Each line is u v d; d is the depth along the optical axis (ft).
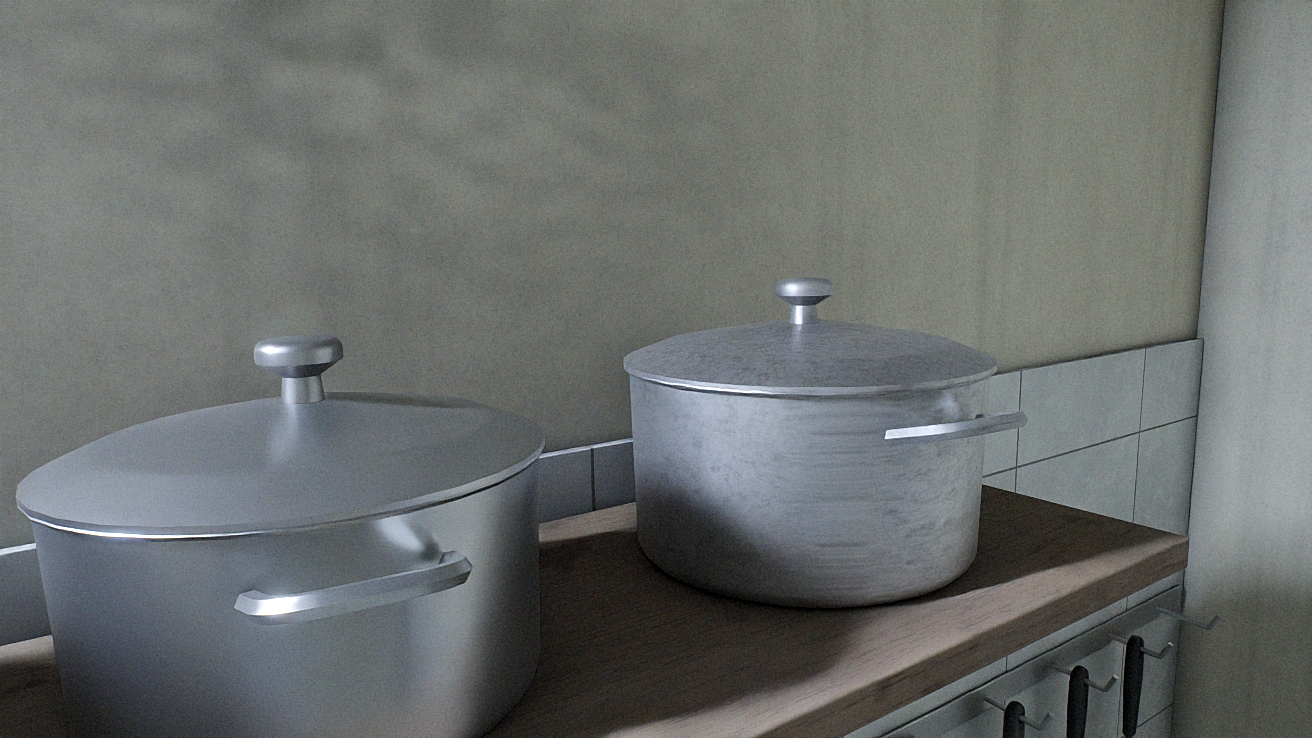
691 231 2.019
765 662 1.198
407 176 1.624
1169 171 3.276
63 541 0.858
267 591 0.836
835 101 2.234
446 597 0.935
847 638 1.265
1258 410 3.413
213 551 0.820
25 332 1.319
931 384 1.294
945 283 2.584
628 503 1.925
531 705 1.100
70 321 1.350
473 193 1.702
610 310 1.918
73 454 1.003
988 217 2.665
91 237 1.352
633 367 1.483
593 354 1.907
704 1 1.961
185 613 0.831
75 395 1.365
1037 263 2.848
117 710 0.872
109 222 1.363
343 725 0.885
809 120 2.190
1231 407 3.492
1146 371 3.296
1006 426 1.236
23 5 1.270
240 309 1.487
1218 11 3.342
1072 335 3.025
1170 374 3.412
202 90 1.414
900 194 2.421
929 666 1.213
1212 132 3.435
